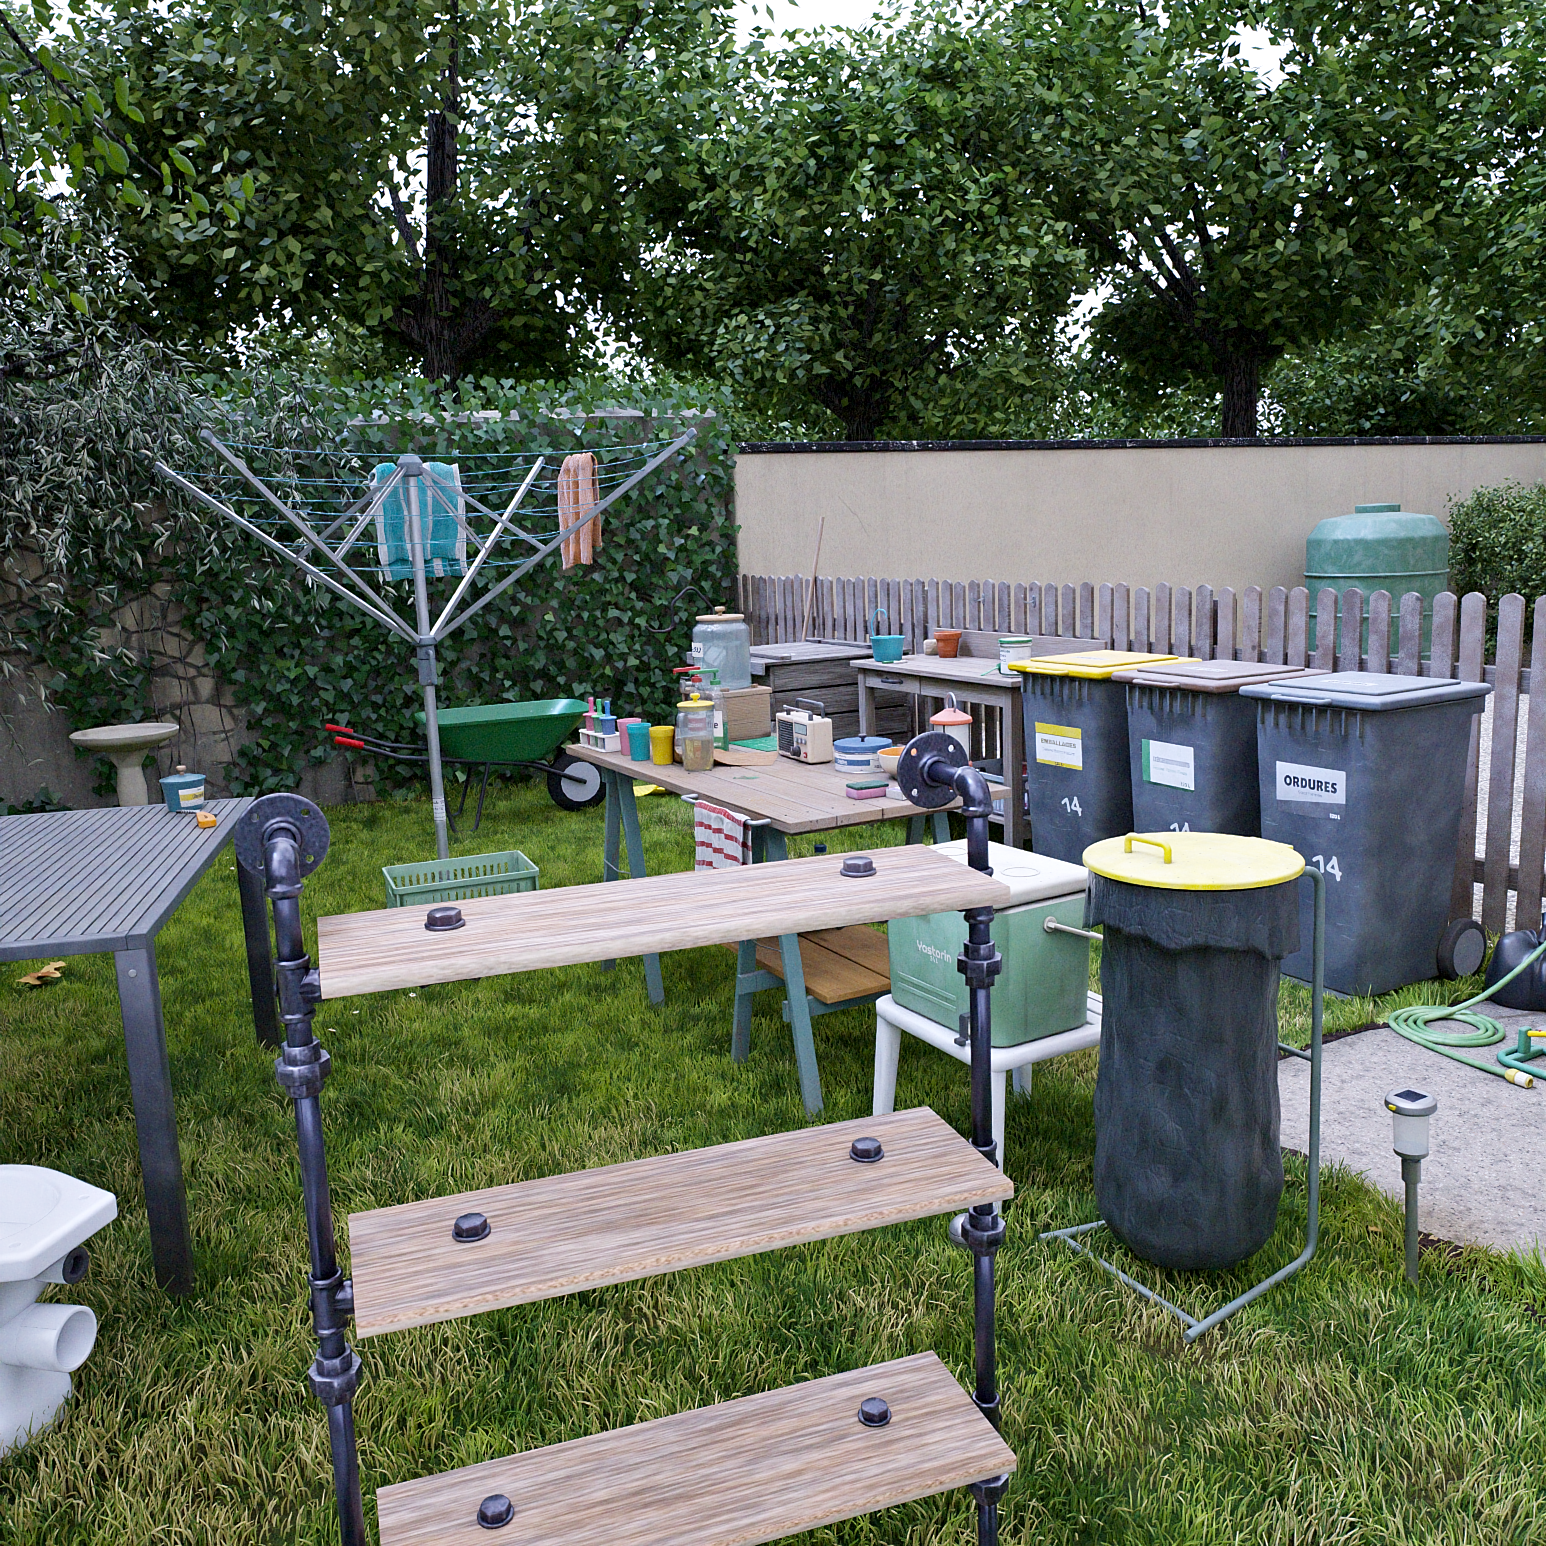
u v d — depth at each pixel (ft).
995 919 9.128
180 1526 6.772
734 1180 4.378
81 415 20.400
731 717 14.408
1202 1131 8.044
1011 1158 10.182
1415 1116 8.126
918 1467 4.425
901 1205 4.175
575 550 19.952
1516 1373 7.291
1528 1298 8.126
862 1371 4.938
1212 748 14.160
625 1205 4.245
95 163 16.597
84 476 20.744
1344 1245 8.764
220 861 20.906
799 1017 11.090
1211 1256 8.208
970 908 4.456
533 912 4.048
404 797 25.476
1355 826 12.747
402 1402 7.675
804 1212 4.157
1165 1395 7.461
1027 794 18.451
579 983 14.388
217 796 24.261
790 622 26.493
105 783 23.398
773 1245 4.046
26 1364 7.260
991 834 20.318
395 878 19.446
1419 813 12.926
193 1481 7.046
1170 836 8.638
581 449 26.472
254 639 24.030
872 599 23.829
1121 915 8.024
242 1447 7.162
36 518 22.348
